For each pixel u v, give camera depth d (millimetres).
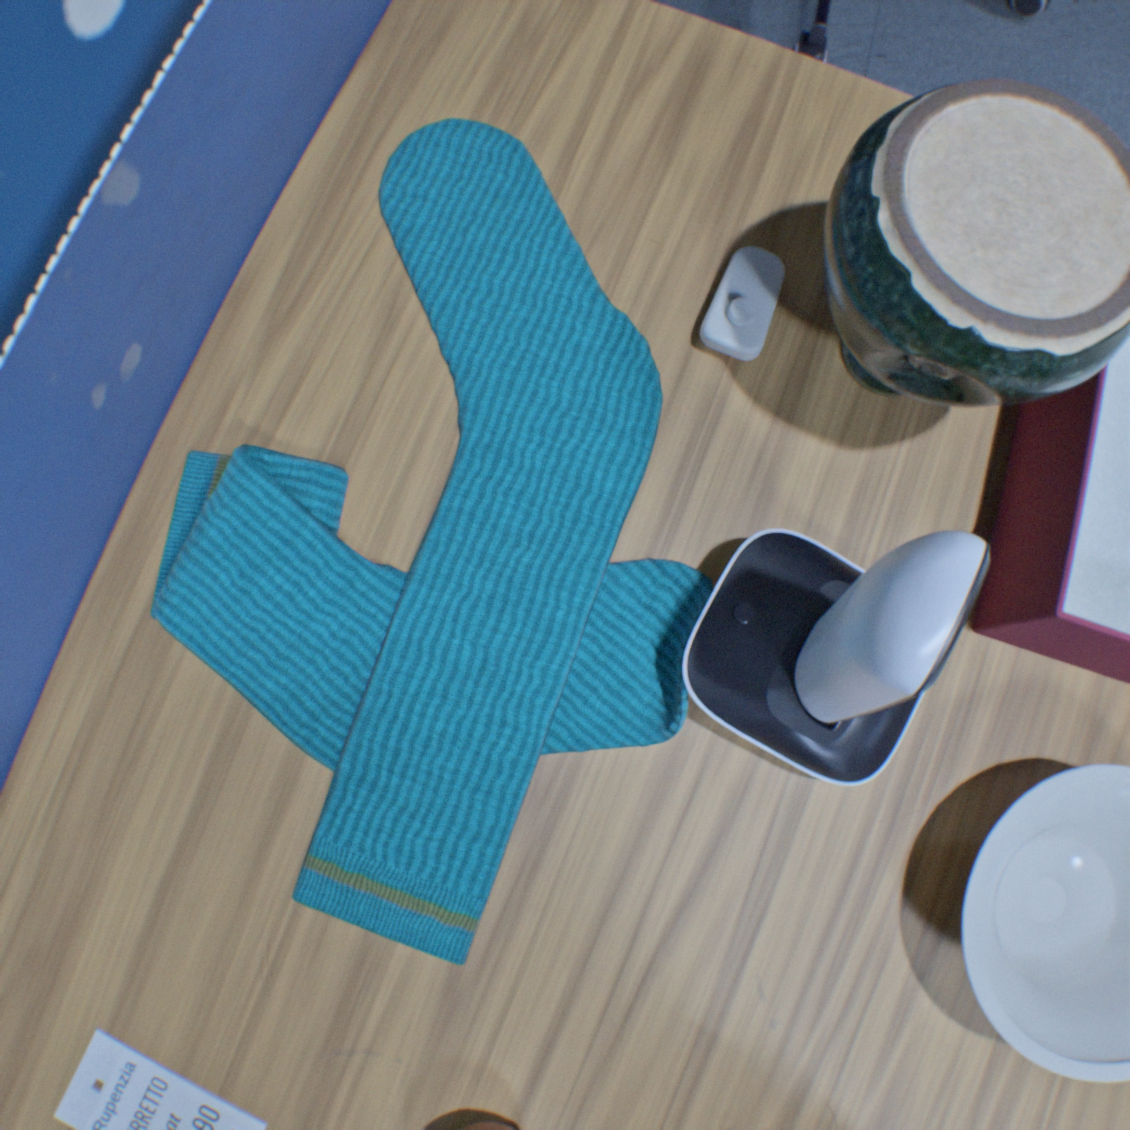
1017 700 384
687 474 399
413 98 429
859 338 309
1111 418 404
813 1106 355
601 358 402
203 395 402
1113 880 360
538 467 394
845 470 400
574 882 370
